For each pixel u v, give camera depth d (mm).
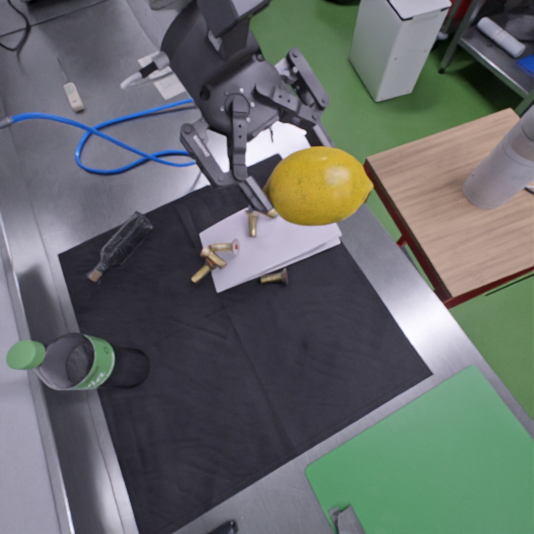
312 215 270
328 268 577
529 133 490
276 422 488
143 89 774
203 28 229
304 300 558
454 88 1905
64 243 624
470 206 647
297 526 439
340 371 511
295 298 560
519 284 1443
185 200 646
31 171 695
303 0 2288
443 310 540
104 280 590
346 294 558
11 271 495
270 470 465
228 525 431
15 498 343
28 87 795
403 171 686
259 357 525
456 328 528
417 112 1850
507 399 485
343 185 255
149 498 459
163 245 611
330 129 1832
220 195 647
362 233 601
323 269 577
